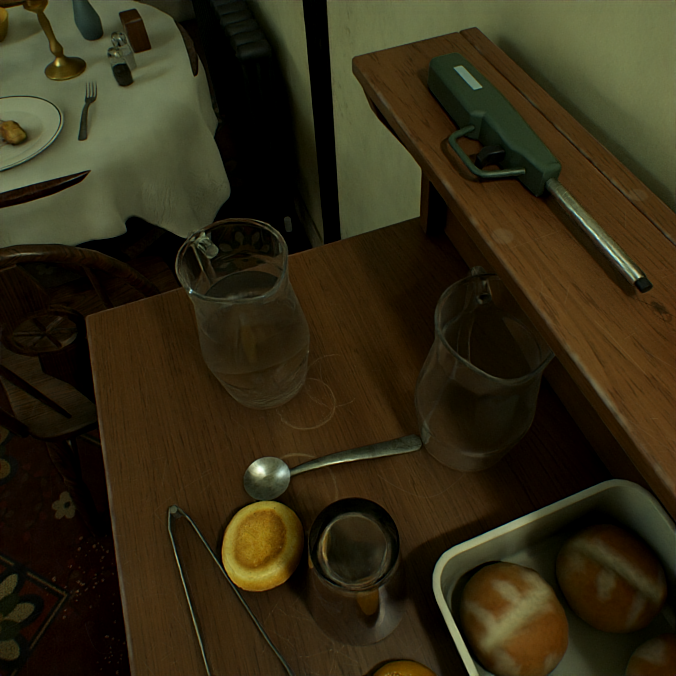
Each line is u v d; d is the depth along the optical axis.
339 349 0.637
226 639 0.472
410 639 0.466
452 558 0.439
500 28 0.560
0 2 2.232
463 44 0.532
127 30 1.299
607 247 0.353
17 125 1.139
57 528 1.435
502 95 0.437
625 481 0.464
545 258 0.372
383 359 0.626
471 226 0.400
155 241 1.924
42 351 0.888
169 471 0.561
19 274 0.728
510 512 0.523
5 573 1.376
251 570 0.465
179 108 1.209
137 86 1.262
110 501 0.547
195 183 1.323
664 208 0.394
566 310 0.347
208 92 1.414
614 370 0.321
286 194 1.844
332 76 1.144
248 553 0.477
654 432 0.298
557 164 0.387
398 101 0.483
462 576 0.481
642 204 0.397
